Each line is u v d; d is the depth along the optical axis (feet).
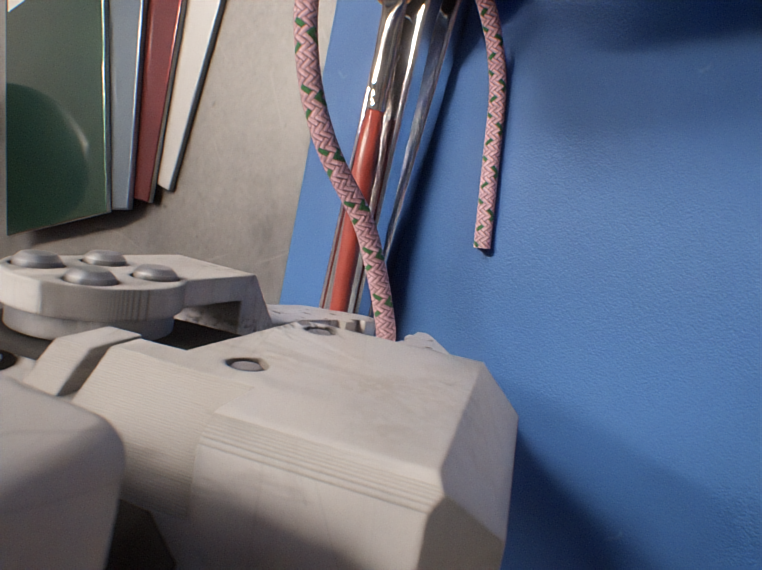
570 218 0.479
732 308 0.412
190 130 0.795
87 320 0.214
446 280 0.544
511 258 0.508
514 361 0.504
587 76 0.473
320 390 0.180
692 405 0.425
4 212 1.116
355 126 0.609
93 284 0.216
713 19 0.422
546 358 0.488
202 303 0.271
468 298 0.530
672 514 0.431
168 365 0.180
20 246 1.075
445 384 0.209
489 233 0.508
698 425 0.423
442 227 0.547
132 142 0.824
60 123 0.921
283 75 0.695
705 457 0.420
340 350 0.230
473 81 0.532
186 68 0.787
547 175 0.491
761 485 0.400
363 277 0.523
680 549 0.428
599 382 0.463
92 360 0.190
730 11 0.416
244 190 0.730
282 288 0.665
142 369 0.179
